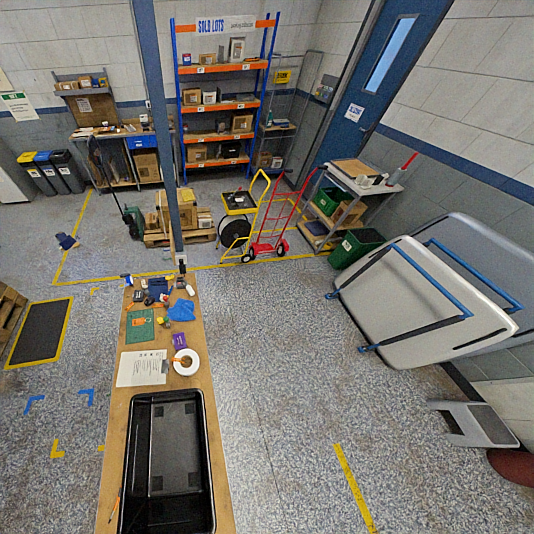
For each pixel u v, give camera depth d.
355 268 1.833
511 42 1.129
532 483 1.113
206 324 1.975
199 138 3.127
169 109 3.062
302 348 1.789
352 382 1.604
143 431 0.771
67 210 3.365
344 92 2.309
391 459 1.312
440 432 1.385
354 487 1.241
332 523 1.155
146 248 2.700
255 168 3.648
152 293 1.281
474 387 1.461
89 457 1.387
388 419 1.445
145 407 0.828
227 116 3.226
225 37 2.520
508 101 1.164
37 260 2.641
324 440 1.389
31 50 2.424
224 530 0.667
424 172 1.605
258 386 1.616
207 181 3.794
